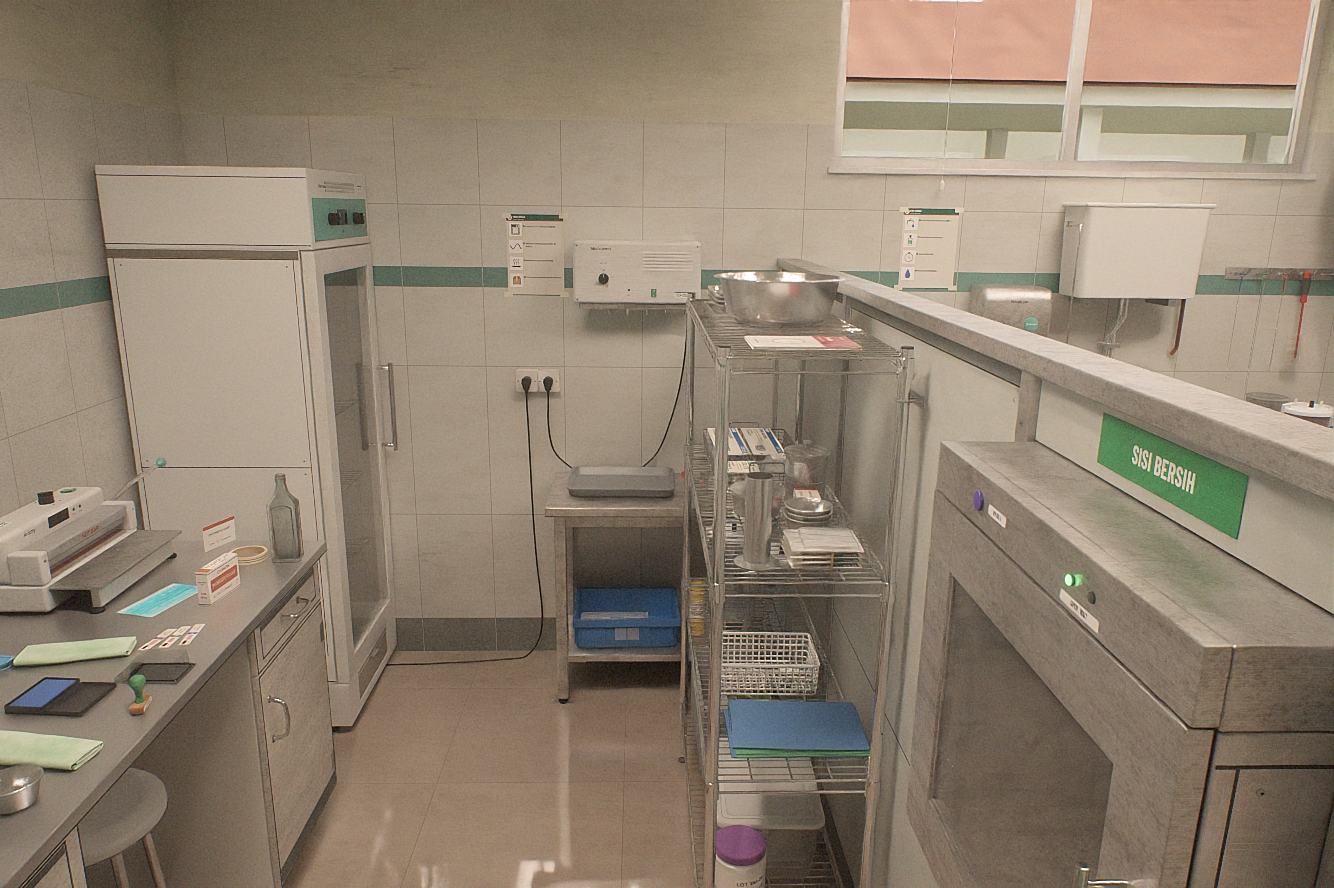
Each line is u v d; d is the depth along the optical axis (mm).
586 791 2920
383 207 3374
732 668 2203
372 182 3351
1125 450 1010
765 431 2724
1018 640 975
